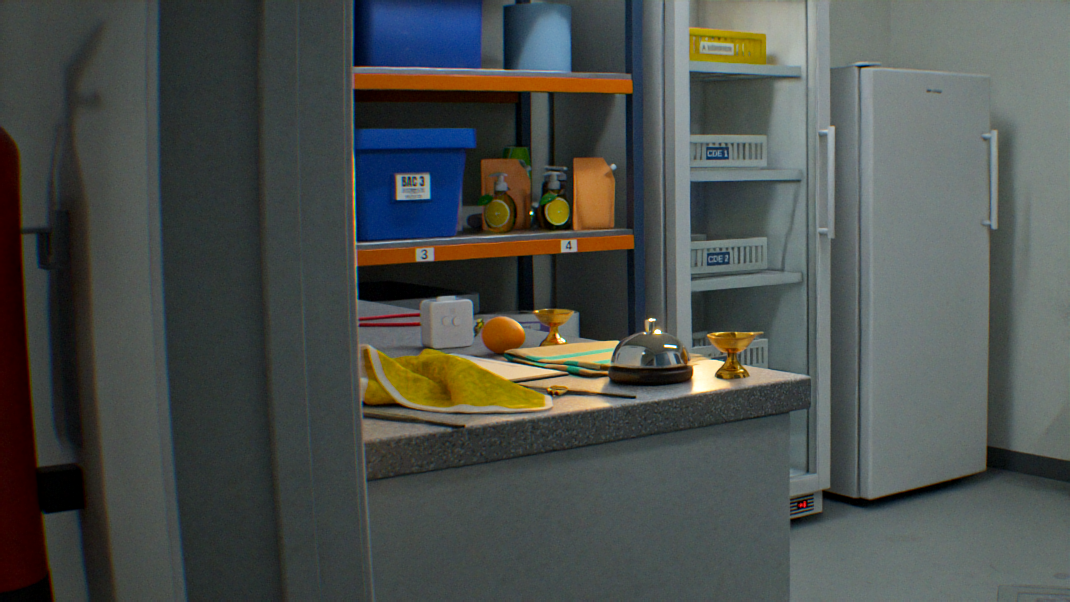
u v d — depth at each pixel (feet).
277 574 3.270
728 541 4.632
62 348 3.867
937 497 15.222
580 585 4.233
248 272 3.174
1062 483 15.777
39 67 4.002
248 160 3.152
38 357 4.231
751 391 4.639
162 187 3.011
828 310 13.963
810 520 14.298
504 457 4.008
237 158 3.132
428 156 11.171
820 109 13.684
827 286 13.929
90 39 3.465
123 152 3.233
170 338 3.051
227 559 3.178
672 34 12.422
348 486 3.392
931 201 14.889
